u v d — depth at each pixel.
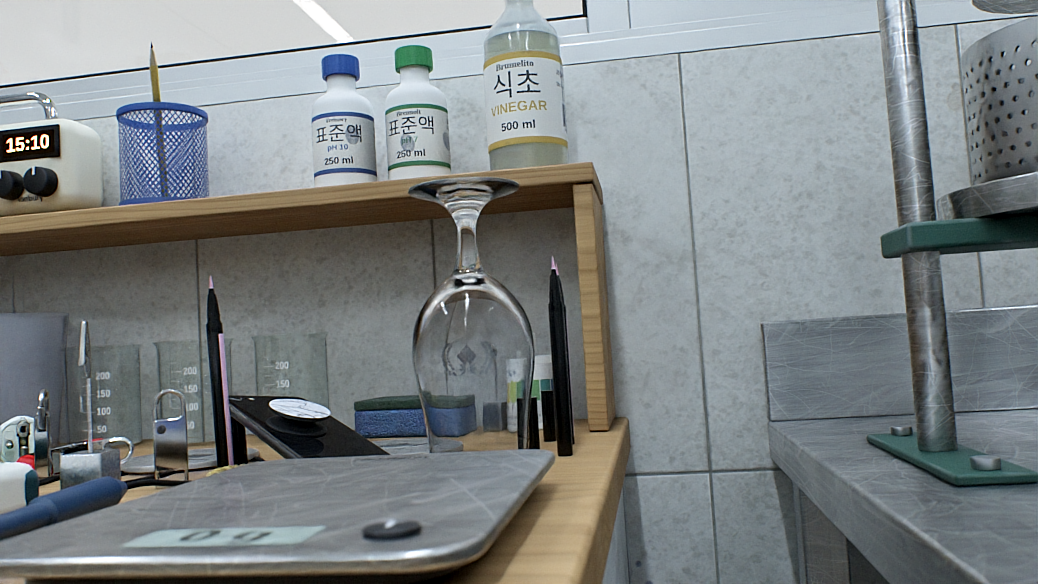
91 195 0.839
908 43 0.509
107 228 0.769
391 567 0.237
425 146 0.747
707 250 0.799
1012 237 0.476
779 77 0.797
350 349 0.847
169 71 0.975
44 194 0.800
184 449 0.515
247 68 0.960
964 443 0.560
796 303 0.783
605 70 0.823
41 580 0.267
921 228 0.484
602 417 0.677
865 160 0.781
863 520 0.423
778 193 0.792
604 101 0.821
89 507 0.413
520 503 0.319
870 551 0.412
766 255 0.790
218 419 0.535
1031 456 0.492
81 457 0.491
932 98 0.775
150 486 0.523
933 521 0.351
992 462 0.424
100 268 0.894
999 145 0.487
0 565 0.256
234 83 0.909
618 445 0.596
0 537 0.356
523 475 0.362
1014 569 0.277
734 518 0.782
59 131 0.811
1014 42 0.475
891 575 0.376
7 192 0.798
